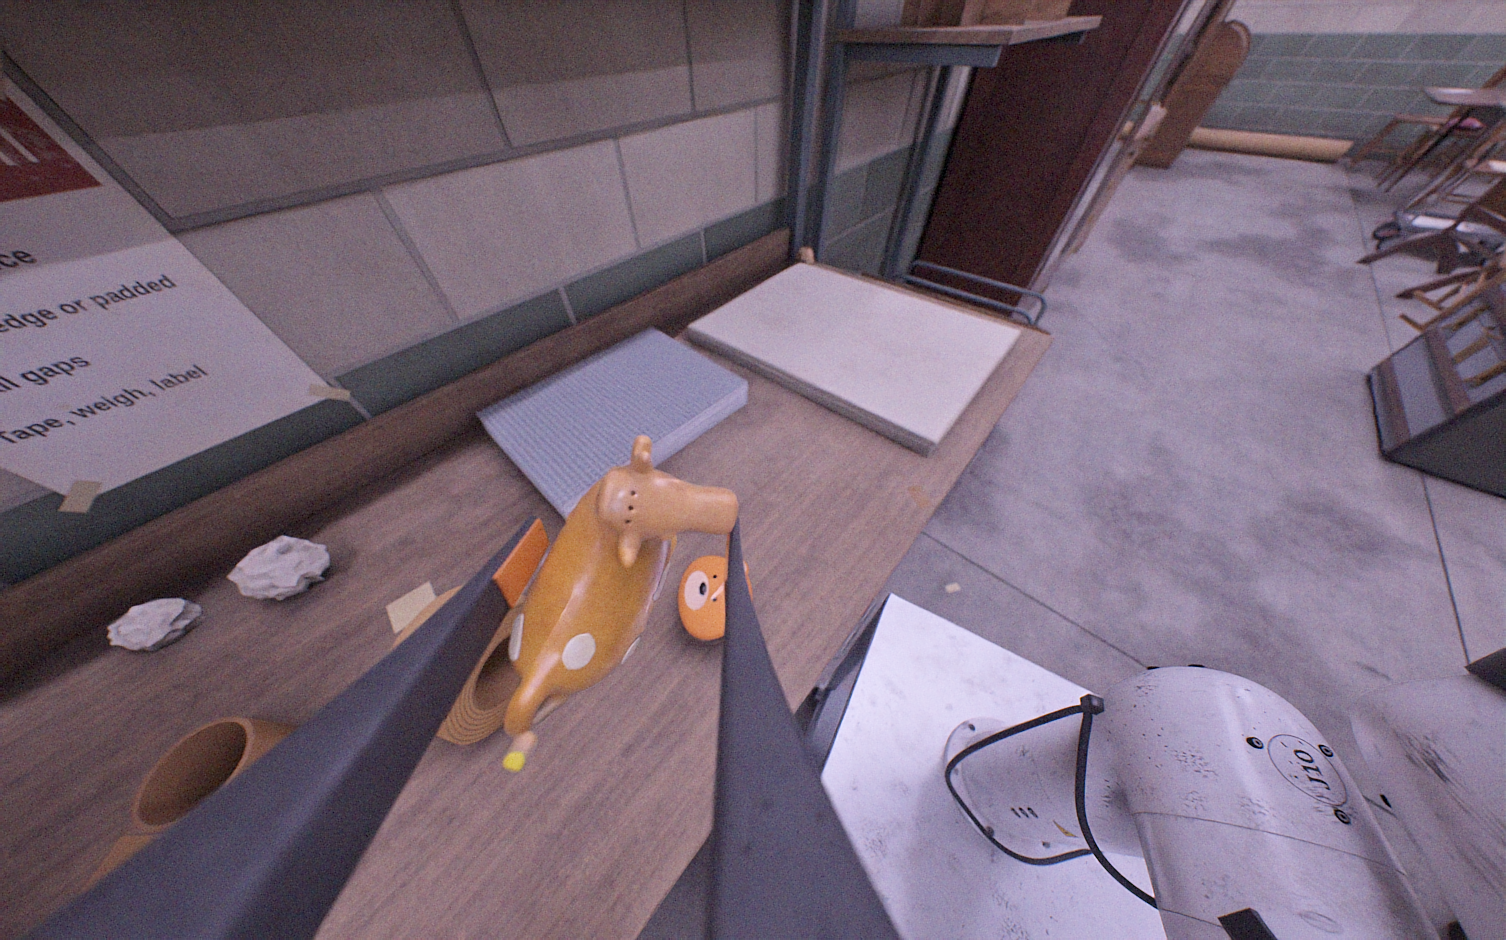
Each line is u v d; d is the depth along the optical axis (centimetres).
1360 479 167.6
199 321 47.5
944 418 67.6
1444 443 160.4
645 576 15.2
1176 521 156.4
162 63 38.3
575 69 62.1
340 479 62.3
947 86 133.7
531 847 36.5
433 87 52.1
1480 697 15.7
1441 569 141.1
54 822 38.5
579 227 74.6
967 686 50.5
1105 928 37.2
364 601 52.4
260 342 52.0
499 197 63.2
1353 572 141.1
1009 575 143.5
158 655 48.5
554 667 13.6
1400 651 124.1
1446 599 134.2
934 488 62.3
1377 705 18.0
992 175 164.8
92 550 48.0
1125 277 291.8
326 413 60.9
